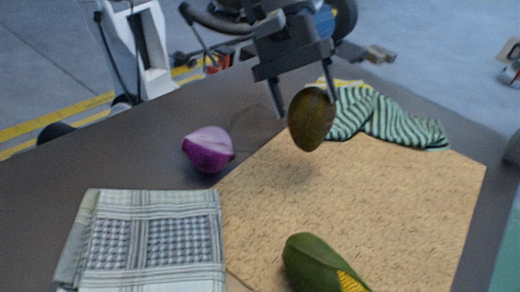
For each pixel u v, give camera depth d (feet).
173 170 1.831
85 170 1.737
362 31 11.497
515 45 10.140
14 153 5.286
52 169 1.709
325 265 1.303
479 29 13.731
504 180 2.224
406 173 2.101
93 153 1.830
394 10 13.798
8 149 5.323
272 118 2.321
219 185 1.790
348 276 1.290
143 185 1.725
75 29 8.477
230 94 2.455
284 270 1.490
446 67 10.385
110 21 2.567
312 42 1.596
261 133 2.183
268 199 1.772
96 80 7.035
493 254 1.755
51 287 1.297
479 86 9.759
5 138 5.477
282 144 2.118
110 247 1.373
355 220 1.761
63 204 1.571
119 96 3.016
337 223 1.728
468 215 1.919
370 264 1.581
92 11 2.552
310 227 1.683
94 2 2.499
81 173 1.719
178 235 1.455
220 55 6.994
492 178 2.219
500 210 2.007
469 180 2.149
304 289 1.349
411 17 13.475
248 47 8.519
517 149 2.312
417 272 1.590
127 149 1.892
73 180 1.679
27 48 7.509
